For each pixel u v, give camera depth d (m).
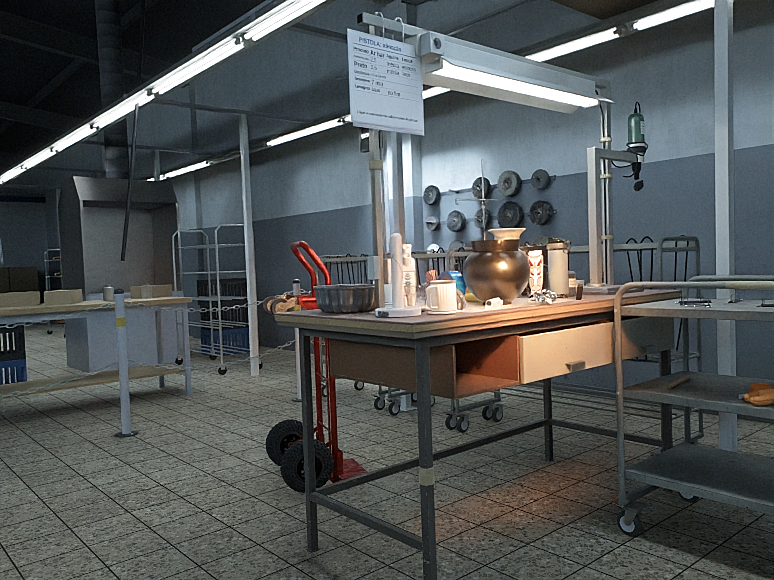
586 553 2.422
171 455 3.891
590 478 3.223
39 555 2.592
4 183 10.421
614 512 2.794
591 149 2.946
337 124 6.763
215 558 2.494
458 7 5.911
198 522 2.851
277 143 7.683
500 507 2.890
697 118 4.364
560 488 3.099
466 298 2.643
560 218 5.214
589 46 4.607
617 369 2.515
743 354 4.230
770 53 4.018
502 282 2.337
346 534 2.663
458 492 3.092
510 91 2.829
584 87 2.988
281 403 5.228
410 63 2.308
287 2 3.651
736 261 4.229
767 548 2.423
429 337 1.998
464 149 5.952
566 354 2.391
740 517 2.706
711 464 2.586
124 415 4.395
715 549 2.426
